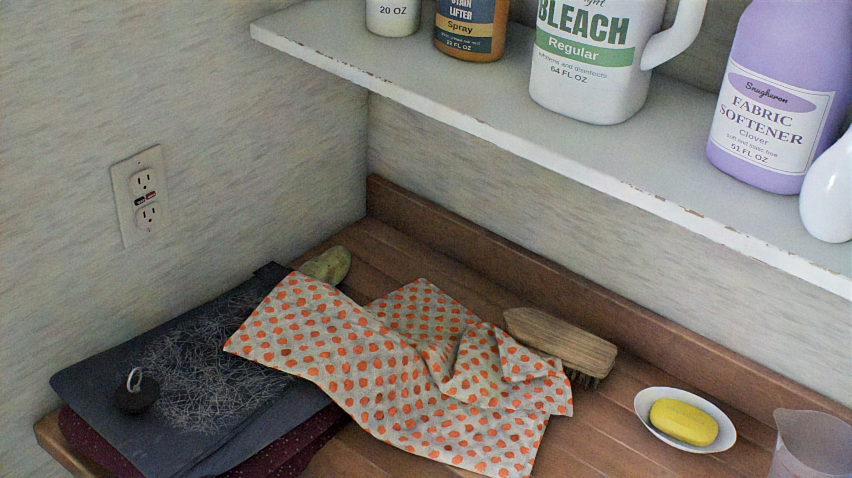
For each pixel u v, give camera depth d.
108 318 1.146
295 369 1.054
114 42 0.989
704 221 0.828
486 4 1.005
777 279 1.075
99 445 1.021
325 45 1.067
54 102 0.962
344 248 1.334
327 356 1.071
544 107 0.968
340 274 1.297
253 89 1.183
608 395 1.179
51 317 1.075
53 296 1.064
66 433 1.043
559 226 1.252
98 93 1.000
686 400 1.160
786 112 0.812
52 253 1.038
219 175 1.198
